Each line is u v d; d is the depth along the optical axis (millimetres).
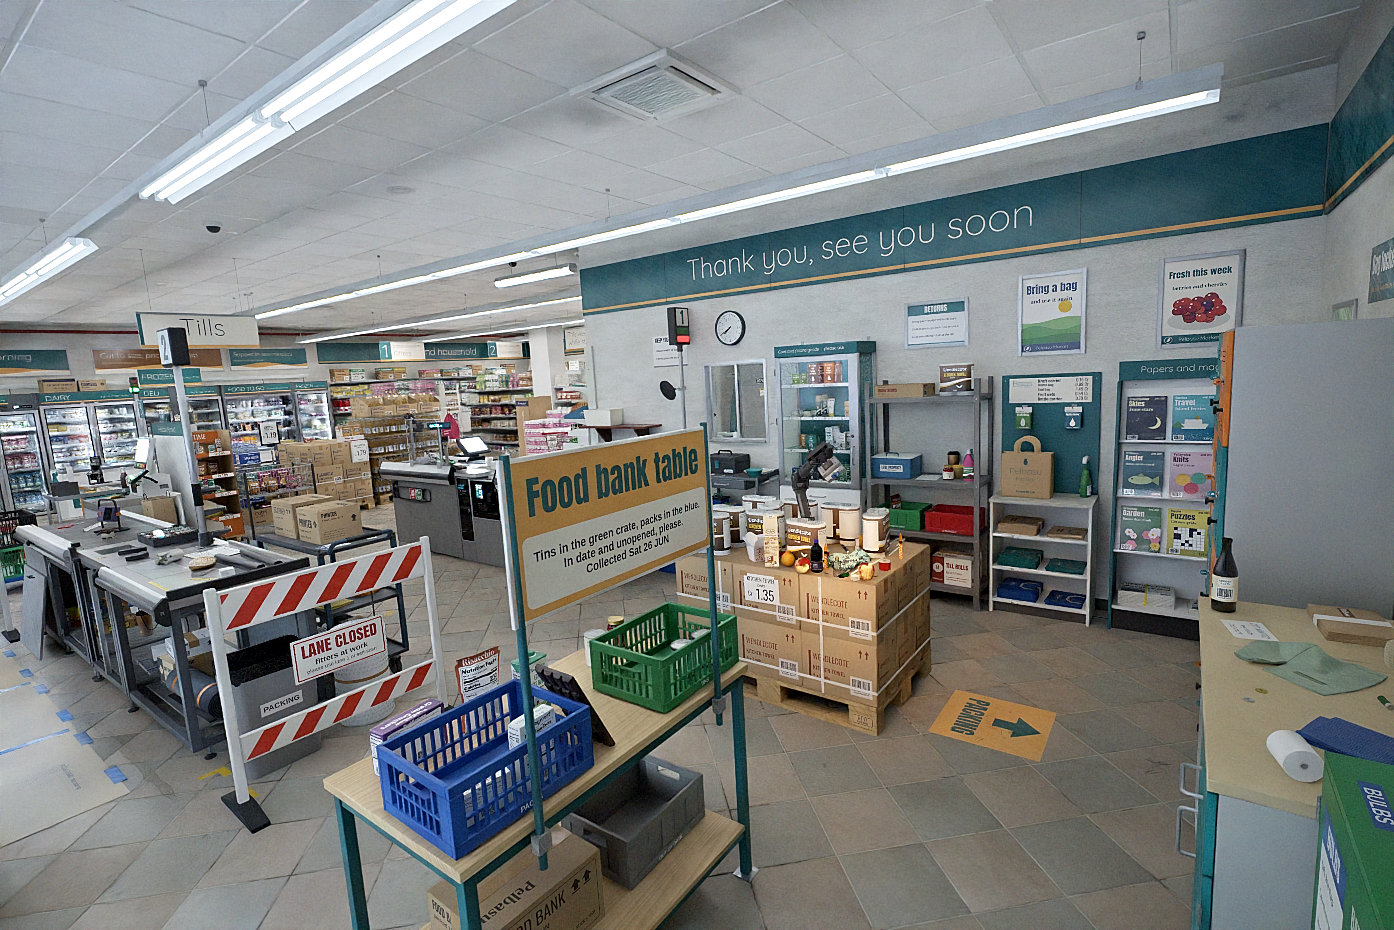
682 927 2120
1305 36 3137
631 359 6692
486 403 15941
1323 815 1196
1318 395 2228
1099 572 4475
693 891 2060
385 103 3300
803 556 3377
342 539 3679
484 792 1425
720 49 2940
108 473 9849
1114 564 4244
